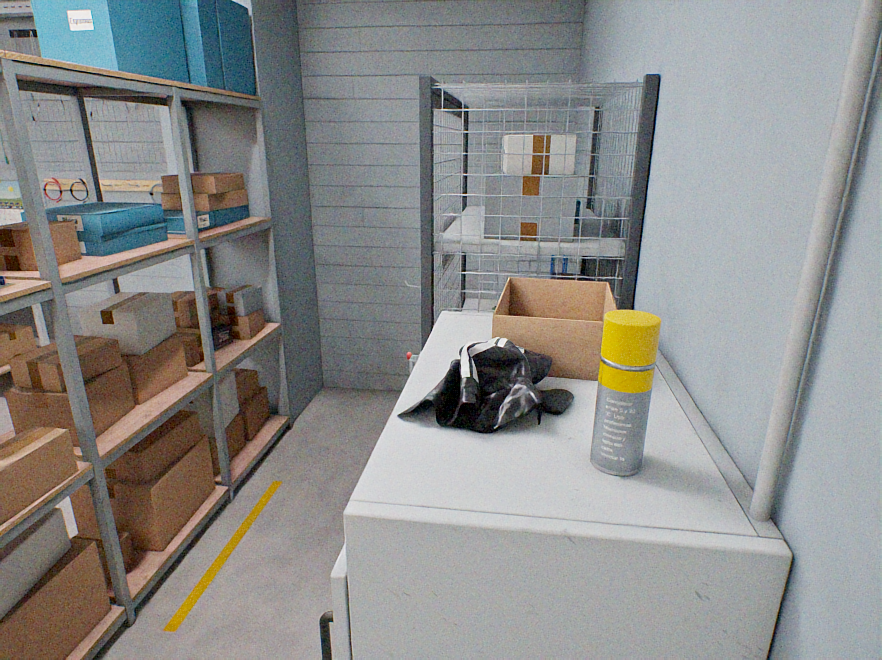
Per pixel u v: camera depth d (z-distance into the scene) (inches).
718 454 29.25
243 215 114.08
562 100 71.78
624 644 24.67
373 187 138.42
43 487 63.83
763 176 27.04
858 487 18.58
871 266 18.45
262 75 112.77
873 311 18.24
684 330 38.43
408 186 137.28
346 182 138.97
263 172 115.14
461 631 25.70
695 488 26.34
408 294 146.11
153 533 87.44
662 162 46.69
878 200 18.26
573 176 52.42
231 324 113.90
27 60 58.74
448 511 24.58
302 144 134.87
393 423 32.27
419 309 147.03
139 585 81.84
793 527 22.64
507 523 23.83
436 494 25.77
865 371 18.50
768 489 23.53
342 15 126.95
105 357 78.40
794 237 23.71
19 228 66.88
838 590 19.41
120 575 76.84
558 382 37.97
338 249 144.77
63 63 63.32
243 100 104.35
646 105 49.35
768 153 26.61
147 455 85.89
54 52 77.00
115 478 87.15
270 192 117.17
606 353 26.04
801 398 22.50
